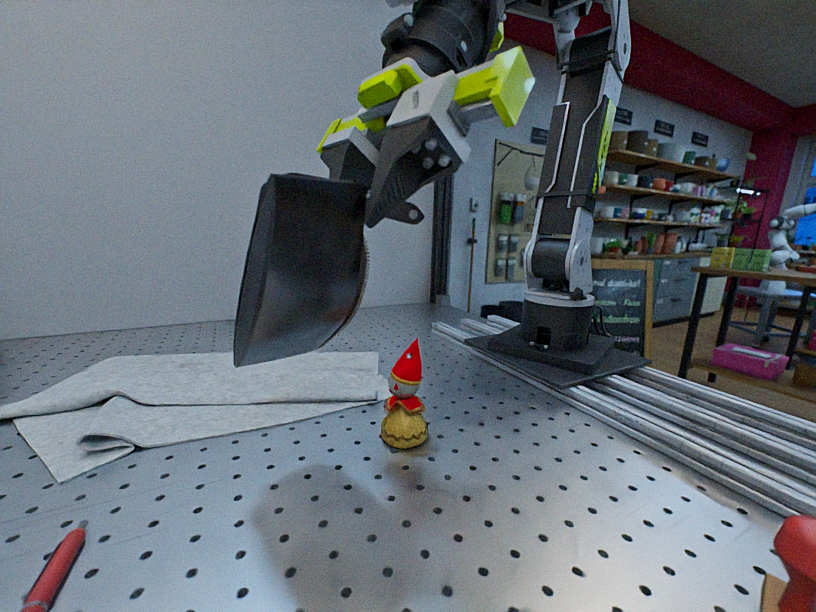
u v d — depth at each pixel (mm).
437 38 226
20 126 527
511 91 181
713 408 395
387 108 237
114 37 555
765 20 2887
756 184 5200
